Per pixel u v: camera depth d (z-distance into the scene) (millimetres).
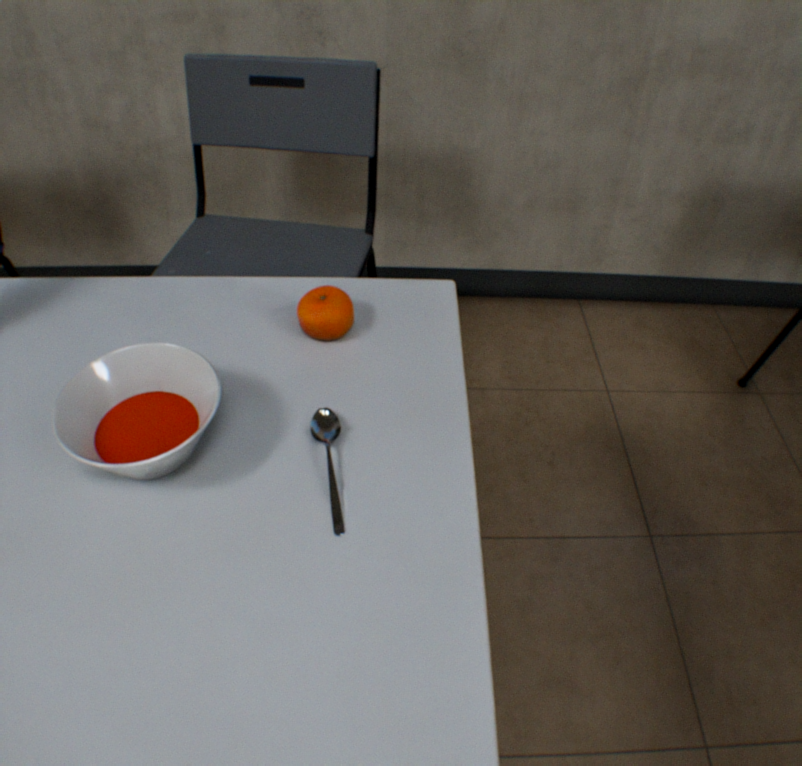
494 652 1193
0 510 546
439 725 428
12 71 1516
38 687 435
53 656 453
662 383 1731
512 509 1433
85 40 1471
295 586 505
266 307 761
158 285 792
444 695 443
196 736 418
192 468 588
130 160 1695
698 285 1948
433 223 1828
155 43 1482
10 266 1410
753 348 1846
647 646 1195
